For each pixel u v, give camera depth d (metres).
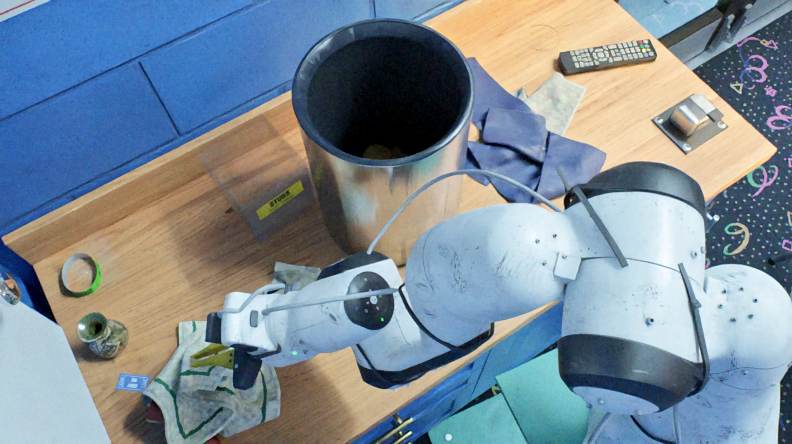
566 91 1.300
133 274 1.127
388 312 0.752
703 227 0.548
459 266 0.568
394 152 1.139
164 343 1.071
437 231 0.621
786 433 1.865
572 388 0.529
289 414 1.017
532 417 1.091
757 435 0.685
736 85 2.444
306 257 1.140
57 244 1.130
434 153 0.832
